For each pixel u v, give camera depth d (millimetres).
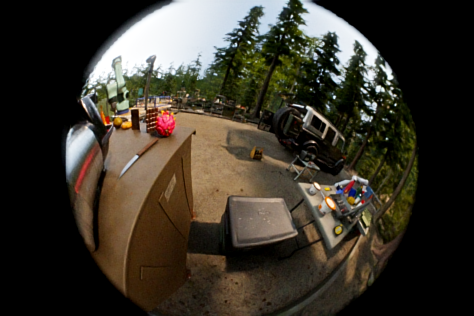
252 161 2328
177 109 4984
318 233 1118
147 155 238
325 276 449
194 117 4101
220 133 3193
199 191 1267
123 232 64
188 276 423
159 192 231
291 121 1808
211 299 285
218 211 1128
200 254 657
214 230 919
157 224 200
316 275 513
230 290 414
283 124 2124
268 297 358
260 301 318
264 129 2303
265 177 1971
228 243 477
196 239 770
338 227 383
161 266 141
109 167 124
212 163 1835
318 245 929
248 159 2347
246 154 2518
